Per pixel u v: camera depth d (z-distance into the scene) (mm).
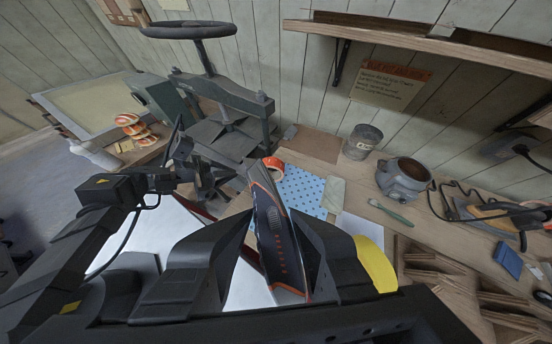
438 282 261
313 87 618
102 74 1141
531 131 376
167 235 357
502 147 408
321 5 414
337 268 59
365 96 538
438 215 418
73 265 111
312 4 421
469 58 212
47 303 89
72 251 117
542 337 216
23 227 1094
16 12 726
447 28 330
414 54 394
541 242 410
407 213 458
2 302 84
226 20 581
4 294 89
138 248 334
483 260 374
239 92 455
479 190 536
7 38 736
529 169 438
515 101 354
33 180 1385
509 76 331
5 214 1147
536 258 379
